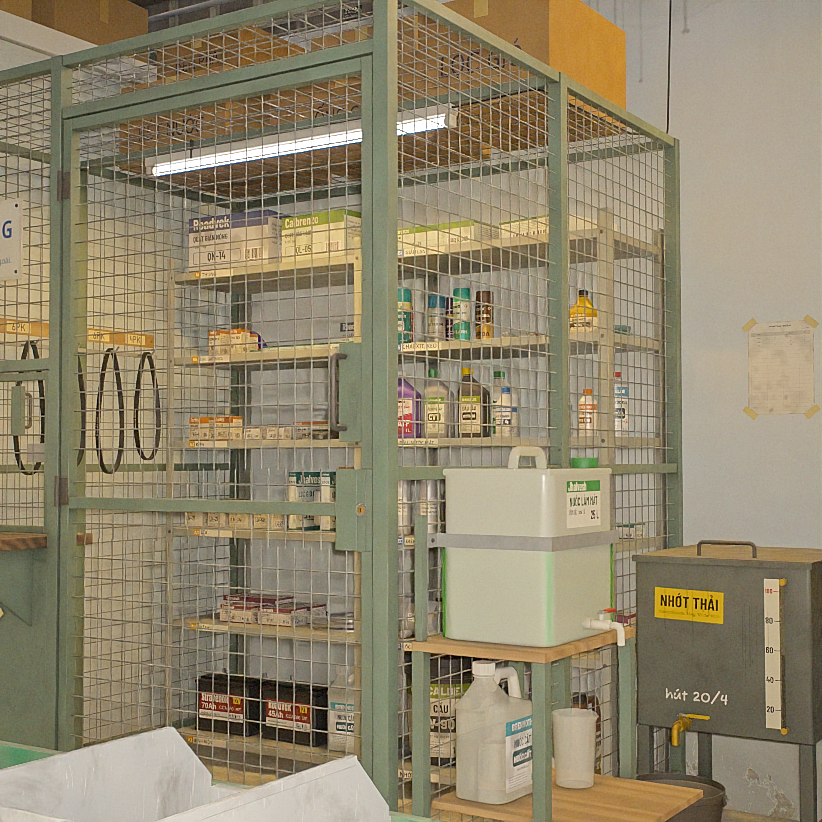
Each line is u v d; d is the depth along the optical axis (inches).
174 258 193.93
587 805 104.66
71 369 129.10
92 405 179.48
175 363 189.08
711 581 137.74
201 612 204.23
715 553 144.20
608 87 158.72
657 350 165.23
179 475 200.65
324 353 173.87
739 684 135.70
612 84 159.78
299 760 174.01
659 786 110.69
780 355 157.90
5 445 172.31
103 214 188.31
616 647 147.57
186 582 201.46
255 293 203.47
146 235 195.72
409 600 169.37
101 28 201.52
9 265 134.57
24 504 174.79
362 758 107.55
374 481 107.55
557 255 136.05
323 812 38.33
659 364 160.68
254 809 35.65
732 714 136.02
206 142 164.67
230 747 180.82
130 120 126.19
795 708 132.38
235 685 185.25
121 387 179.47
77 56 129.66
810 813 131.32
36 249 177.56
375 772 106.54
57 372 129.54
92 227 186.43
